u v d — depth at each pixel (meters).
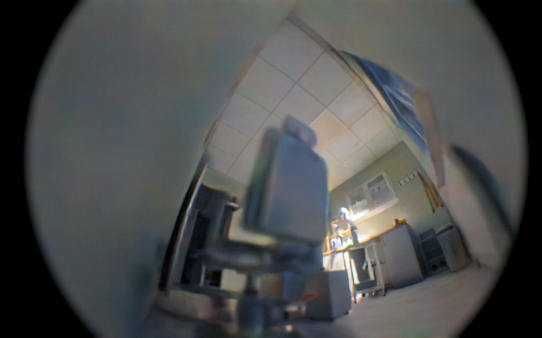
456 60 0.184
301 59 1.783
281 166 0.772
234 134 2.681
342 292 0.942
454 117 0.367
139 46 0.051
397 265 1.423
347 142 2.765
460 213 0.573
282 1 0.377
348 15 0.540
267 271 0.807
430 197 1.691
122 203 0.109
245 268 0.721
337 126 2.513
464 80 0.199
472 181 0.340
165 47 0.076
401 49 0.423
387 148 2.832
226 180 3.477
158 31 0.057
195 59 0.142
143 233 0.225
